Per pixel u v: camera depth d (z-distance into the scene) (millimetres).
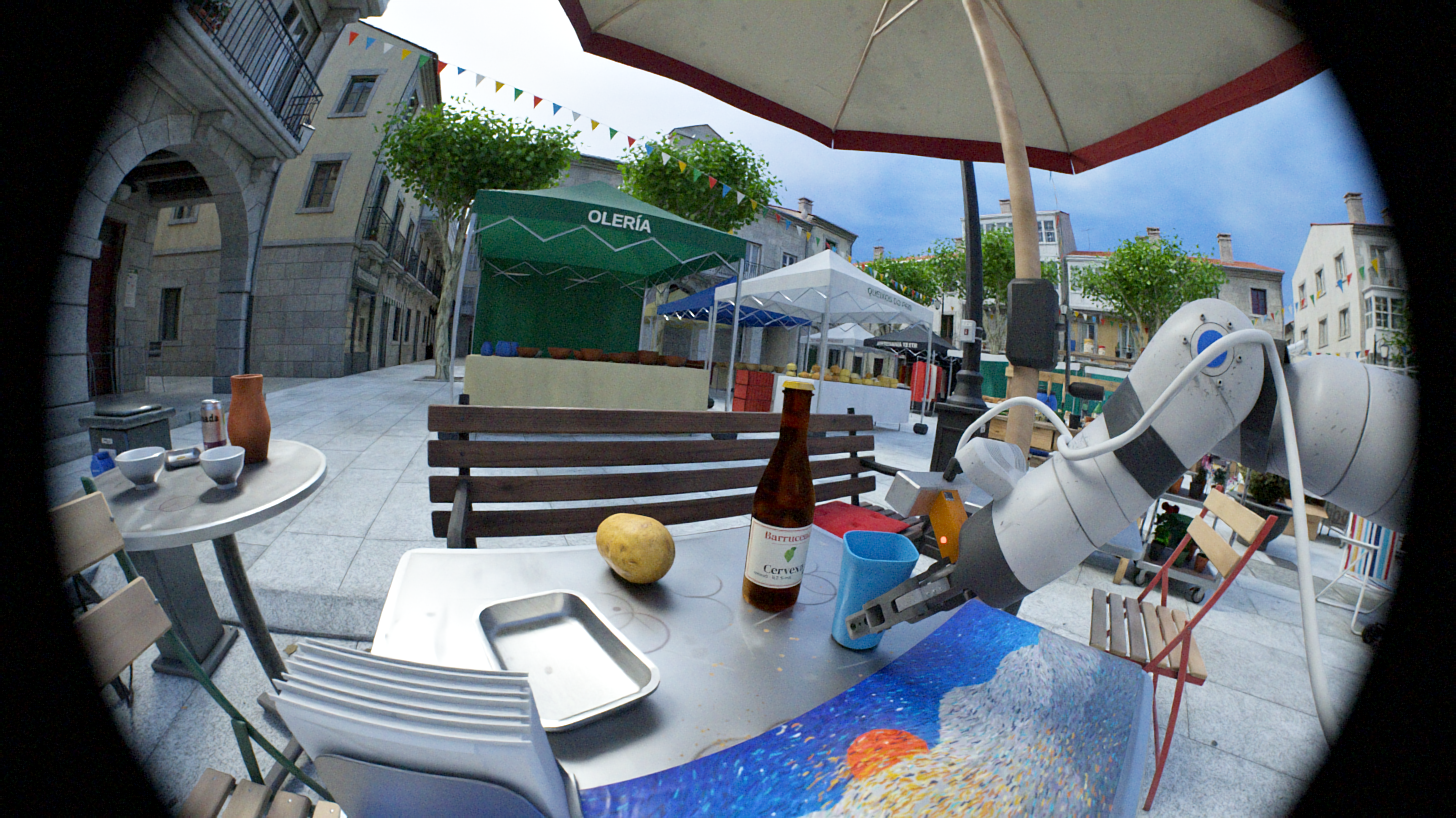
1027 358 476
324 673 66
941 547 253
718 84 1245
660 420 1146
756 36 1022
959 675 247
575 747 168
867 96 1316
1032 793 104
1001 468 209
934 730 188
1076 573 1617
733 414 1287
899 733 193
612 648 271
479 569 348
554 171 7865
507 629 268
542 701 201
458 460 818
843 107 1416
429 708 82
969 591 240
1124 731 113
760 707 232
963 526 233
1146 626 489
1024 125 1071
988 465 207
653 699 230
